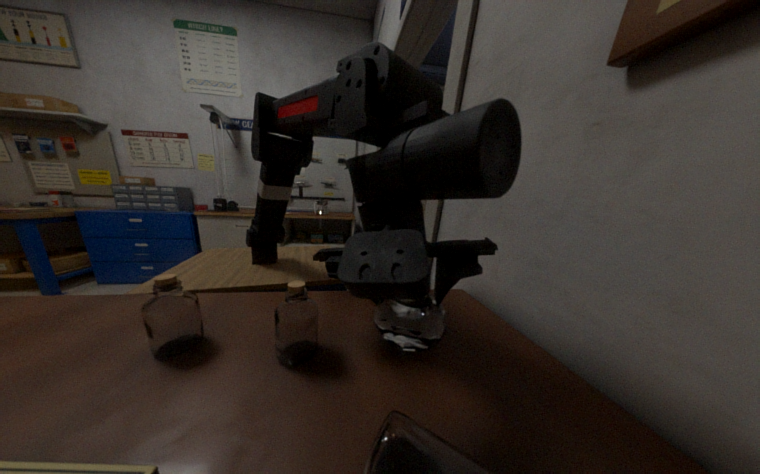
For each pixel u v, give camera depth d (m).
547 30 0.246
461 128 0.090
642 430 0.143
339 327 0.243
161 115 1.861
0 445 0.120
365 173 0.146
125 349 0.196
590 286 0.194
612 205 0.181
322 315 0.266
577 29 0.214
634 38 0.156
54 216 1.507
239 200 2.114
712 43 0.135
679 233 0.145
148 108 1.836
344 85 0.137
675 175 0.147
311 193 2.181
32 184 1.870
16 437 0.124
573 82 0.216
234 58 1.808
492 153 0.094
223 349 0.201
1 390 0.152
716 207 0.131
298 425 0.137
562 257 0.219
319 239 2.035
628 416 0.152
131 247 1.711
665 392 0.148
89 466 0.110
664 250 0.151
